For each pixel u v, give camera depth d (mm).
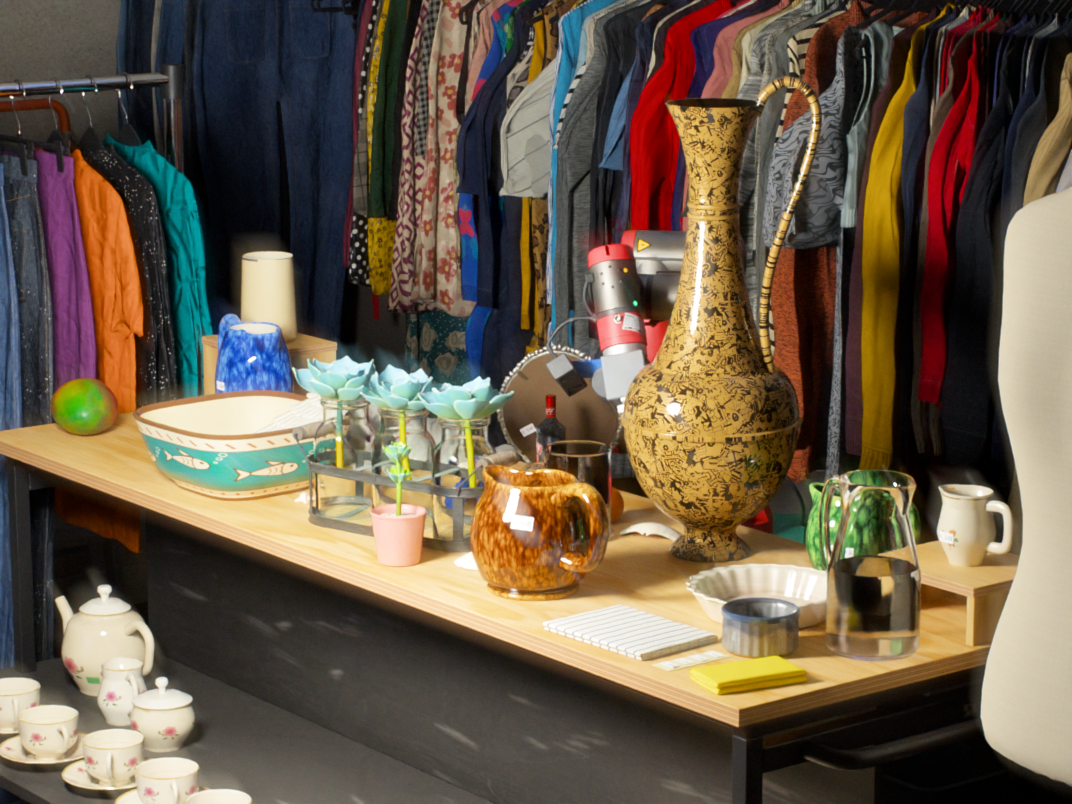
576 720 3749
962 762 5620
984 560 3422
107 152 4832
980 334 4590
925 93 4704
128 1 6751
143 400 4833
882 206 4722
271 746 4158
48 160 4716
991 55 4685
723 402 3591
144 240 4767
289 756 4114
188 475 4009
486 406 3713
